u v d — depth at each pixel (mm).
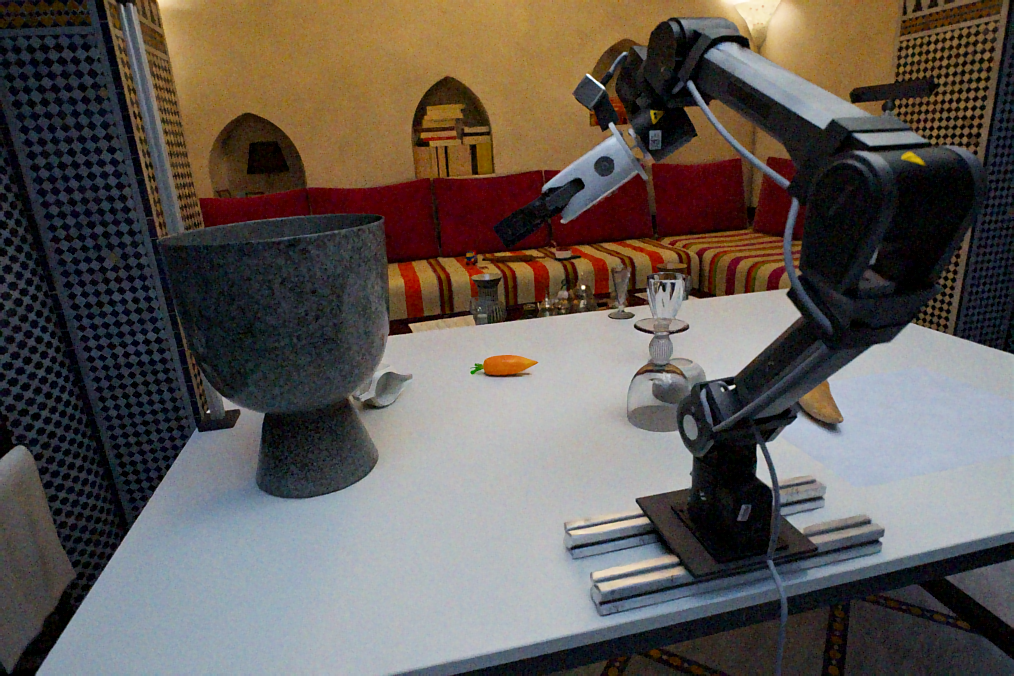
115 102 1340
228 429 1012
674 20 539
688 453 839
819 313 393
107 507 1581
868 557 608
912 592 1555
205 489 824
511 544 670
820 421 904
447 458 870
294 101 3420
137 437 1571
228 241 857
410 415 1023
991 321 2135
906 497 703
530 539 676
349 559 661
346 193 3510
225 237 853
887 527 652
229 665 526
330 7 3321
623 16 3692
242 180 3719
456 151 3730
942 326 2146
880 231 346
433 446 909
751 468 579
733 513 560
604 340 1350
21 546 1007
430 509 747
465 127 3929
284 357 684
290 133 3465
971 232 1996
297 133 3473
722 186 3976
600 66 4007
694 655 1412
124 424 1554
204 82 3290
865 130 372
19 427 1367
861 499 706
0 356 1320
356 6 3349
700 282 3460
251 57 3306
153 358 1522
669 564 579
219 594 617
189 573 652
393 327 2511
